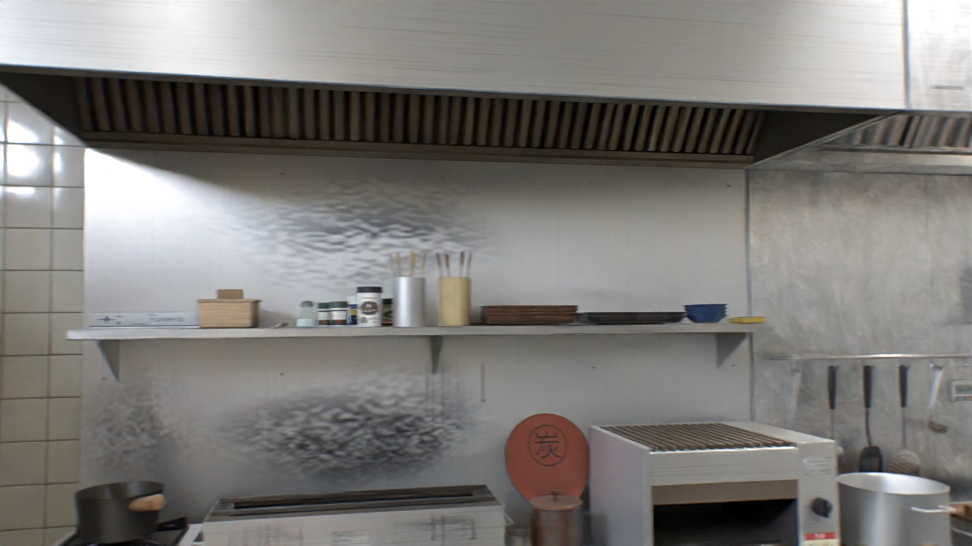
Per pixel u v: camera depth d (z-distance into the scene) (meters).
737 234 2.264
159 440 1.938
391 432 2.046
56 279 1.917
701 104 1.586
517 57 1.490
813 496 1.789
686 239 2.233
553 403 2.133
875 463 2.239
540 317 1.947
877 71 1.637
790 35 1.603
